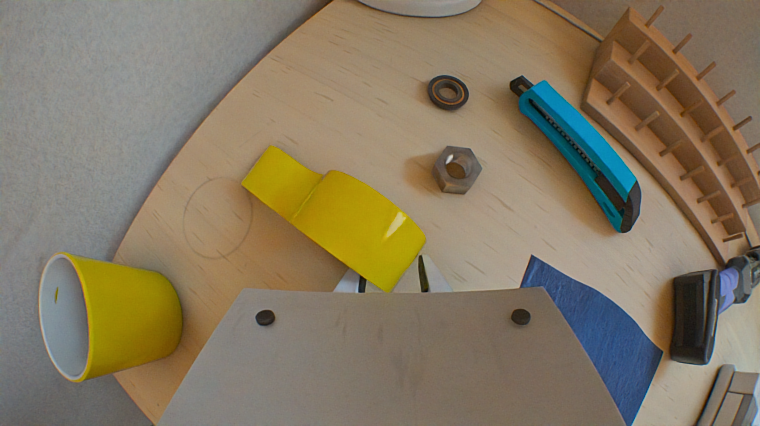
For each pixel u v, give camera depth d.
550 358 0.062
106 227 0.213
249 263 0.197
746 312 0.167
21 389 0.108
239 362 0.065
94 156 0.166
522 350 0.066
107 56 0.128
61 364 0.091
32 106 0.087
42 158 0.114
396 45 0.239
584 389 0.051
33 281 0.133
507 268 0.195
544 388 0.054
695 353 0.134
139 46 0.149
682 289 0.168
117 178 0.202
